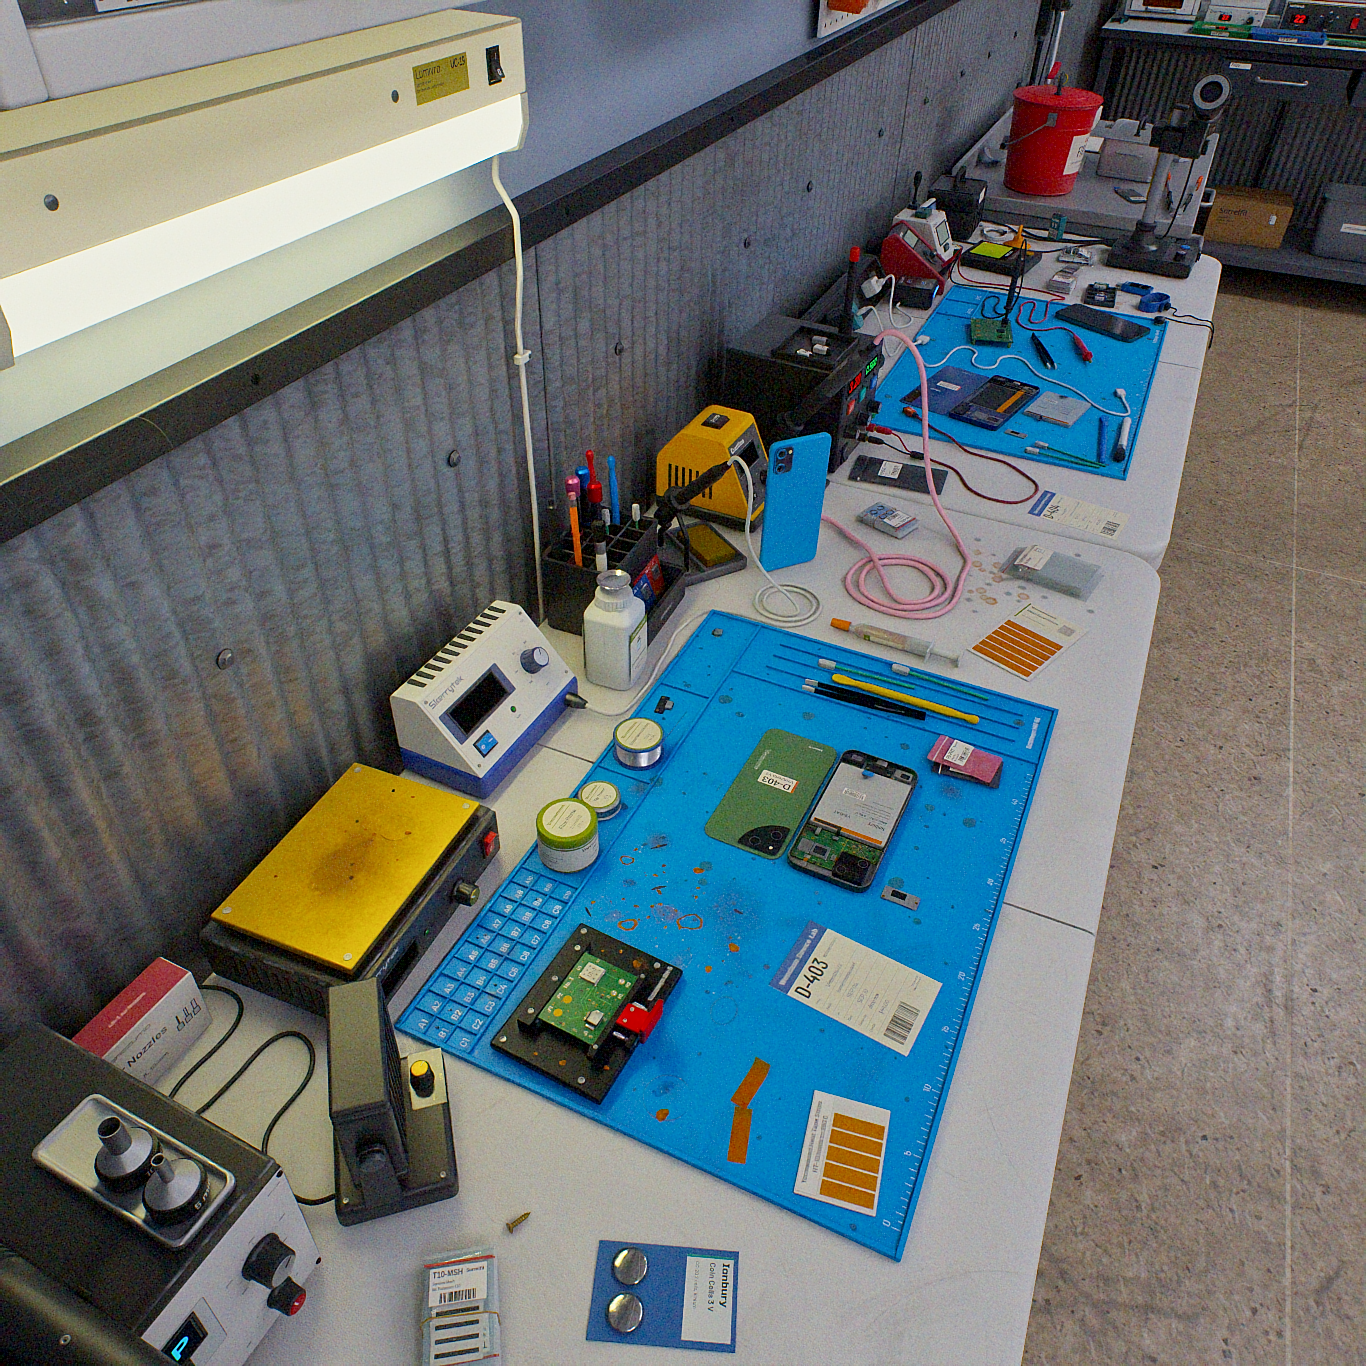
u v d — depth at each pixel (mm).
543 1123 711
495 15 781
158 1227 534
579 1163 692
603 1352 610
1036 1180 694
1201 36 3939
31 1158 563
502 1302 628
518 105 805
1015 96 2268
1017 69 2960
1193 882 2039
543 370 1041
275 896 764
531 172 967
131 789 704
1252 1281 1496
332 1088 596
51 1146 564
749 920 841
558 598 1094
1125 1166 1612
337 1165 663
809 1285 641
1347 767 2298
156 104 547
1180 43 3974
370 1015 632
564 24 951
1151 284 1985
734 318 1480
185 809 757
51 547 607
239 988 783
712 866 881
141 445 620
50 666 627
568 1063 731
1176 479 1420
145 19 405
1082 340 1765
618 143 1096
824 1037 764
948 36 2149
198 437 673
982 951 826
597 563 1063
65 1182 551
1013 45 2819
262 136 594
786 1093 731
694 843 900
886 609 1162
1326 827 2161
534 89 936
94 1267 523
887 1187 684
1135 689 1081
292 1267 574
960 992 797
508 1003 777
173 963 729
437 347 874
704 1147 700
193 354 676
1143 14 4158
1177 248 2065
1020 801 951
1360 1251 1533
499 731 939
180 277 576
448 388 913
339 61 643
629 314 1179
